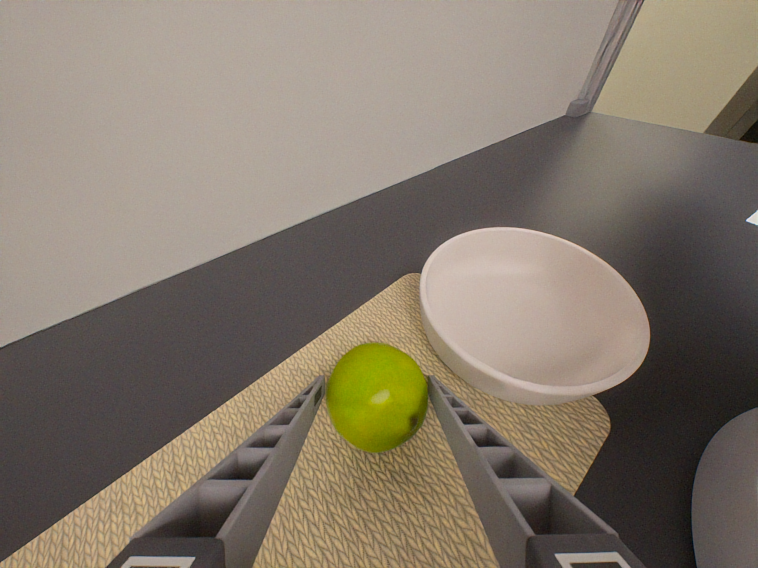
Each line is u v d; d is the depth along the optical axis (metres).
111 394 0.223
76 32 0.179
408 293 0.262
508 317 0.221
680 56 0.902
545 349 0.199
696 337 0.205
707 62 0.859
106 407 0.215
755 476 0.119
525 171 0.412
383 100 0.328
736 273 0.242
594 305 0.201
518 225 0.322
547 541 0.053
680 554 0.130
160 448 0.190
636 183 0.359
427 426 0.180
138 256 0.289
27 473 0.186
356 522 0.150
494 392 0.161
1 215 0.213
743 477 0.124
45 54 0.177
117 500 0.168
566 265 0.218
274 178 0.317
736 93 0.845
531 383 0.139
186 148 0.253
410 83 0.333
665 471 0.153
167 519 0.060
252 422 0.193
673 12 0.872
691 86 0.911
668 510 0.142
